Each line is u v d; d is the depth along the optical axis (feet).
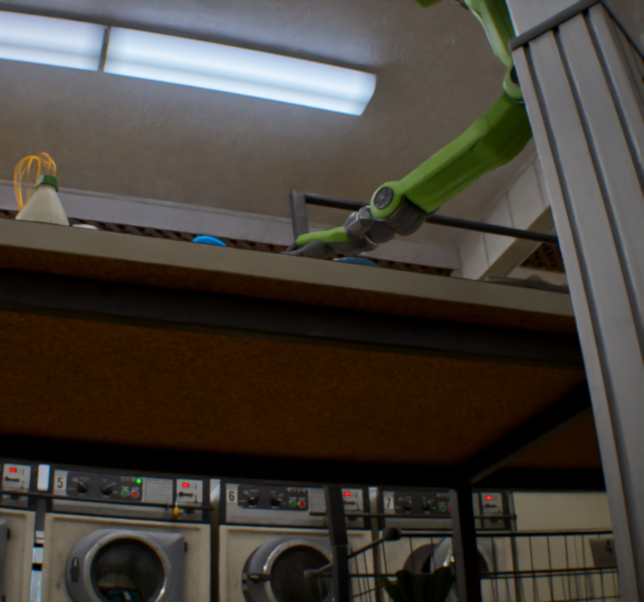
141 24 11.035
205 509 10.444
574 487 5.666
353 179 14.402
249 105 12.630
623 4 3.231
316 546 10.624
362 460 5.270
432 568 10.388
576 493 12.337
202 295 3.201
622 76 2.283
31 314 3.036
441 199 3.895
